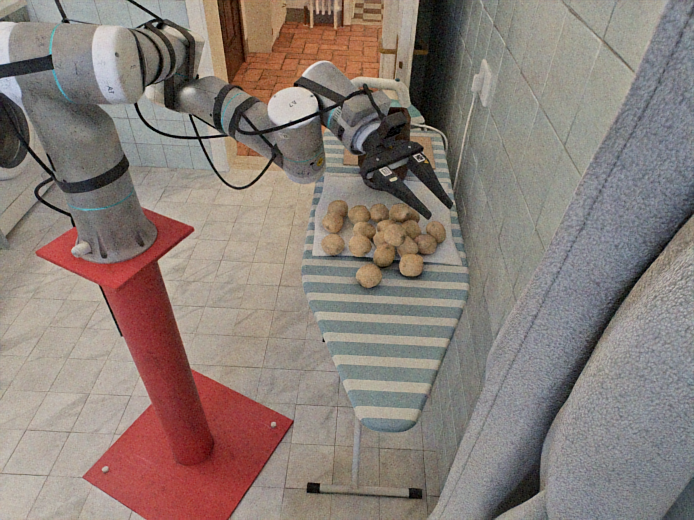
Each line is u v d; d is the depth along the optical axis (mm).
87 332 2005
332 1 4963
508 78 1051
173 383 1315
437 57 2094
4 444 1646
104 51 749
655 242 337
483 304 1157
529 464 519
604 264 356
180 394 1358
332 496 1552
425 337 908
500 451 514
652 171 309
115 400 1780
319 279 1013
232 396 1792
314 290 989
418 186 1281
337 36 4810
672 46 262
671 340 304
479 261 1214
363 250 1043
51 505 1508
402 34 1528
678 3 249
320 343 2001
